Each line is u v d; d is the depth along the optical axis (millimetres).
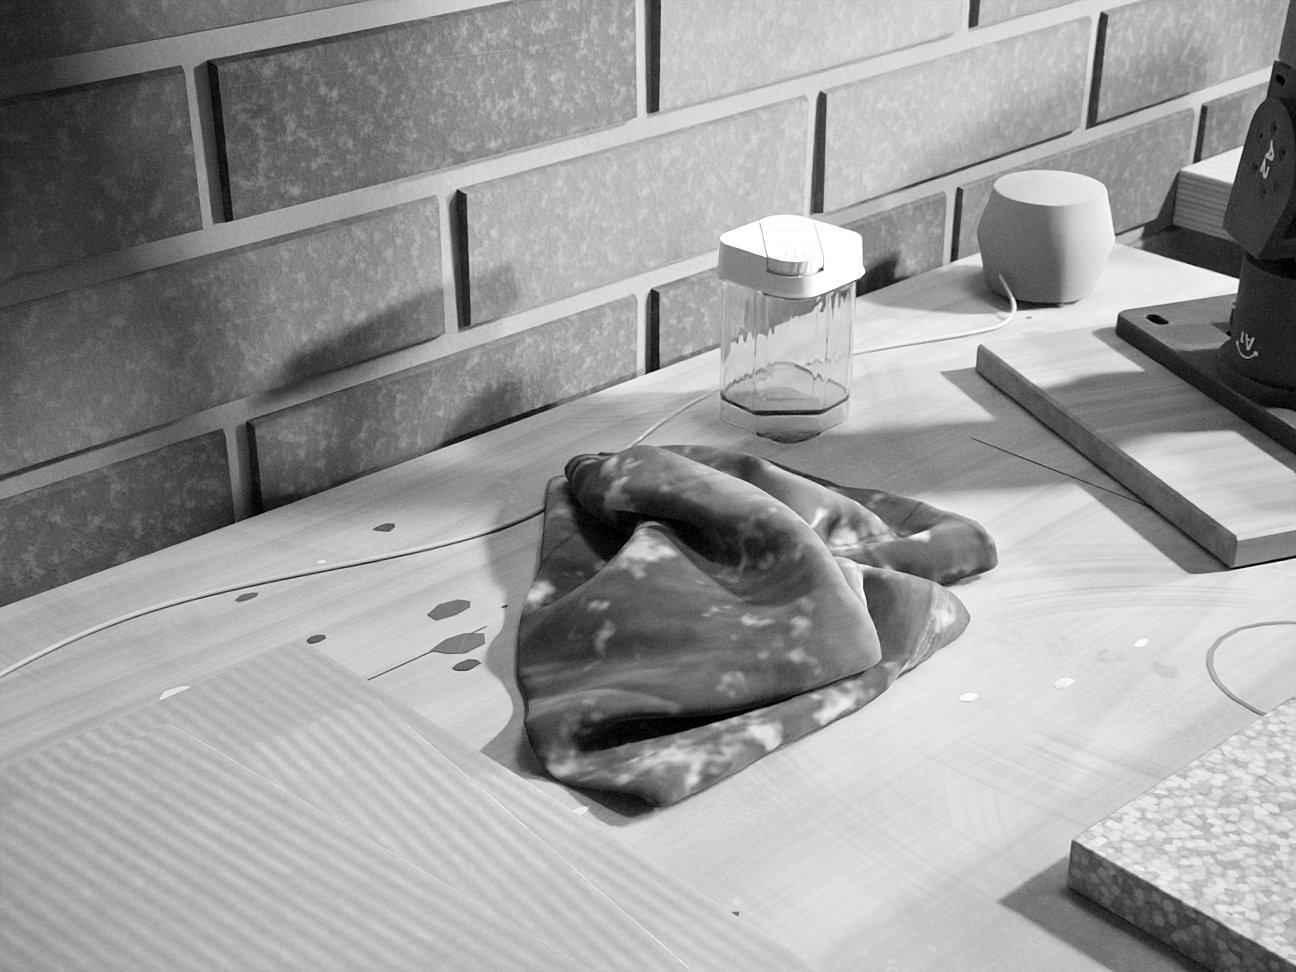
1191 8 1191
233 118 778
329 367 850
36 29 714
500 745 686
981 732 695
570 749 673
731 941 586
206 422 823
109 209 755
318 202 823
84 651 740
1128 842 612
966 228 1120
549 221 906
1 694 715
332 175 818
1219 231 1233
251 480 848
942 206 1098
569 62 883
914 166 1068
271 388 834
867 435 905
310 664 719
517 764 676
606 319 951
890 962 589
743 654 694
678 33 920
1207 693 718
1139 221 1233
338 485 875
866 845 638
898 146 1054
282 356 832
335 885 587
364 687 706
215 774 636
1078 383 920
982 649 743
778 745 679
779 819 650
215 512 835
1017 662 735
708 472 774
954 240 1120
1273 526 798
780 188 1003
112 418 787
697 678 686
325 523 829
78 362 769
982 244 1042
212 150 782
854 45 1004
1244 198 863
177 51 758
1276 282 861
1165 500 830
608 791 663
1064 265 1021
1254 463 847
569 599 731
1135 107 1188
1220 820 622
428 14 829
